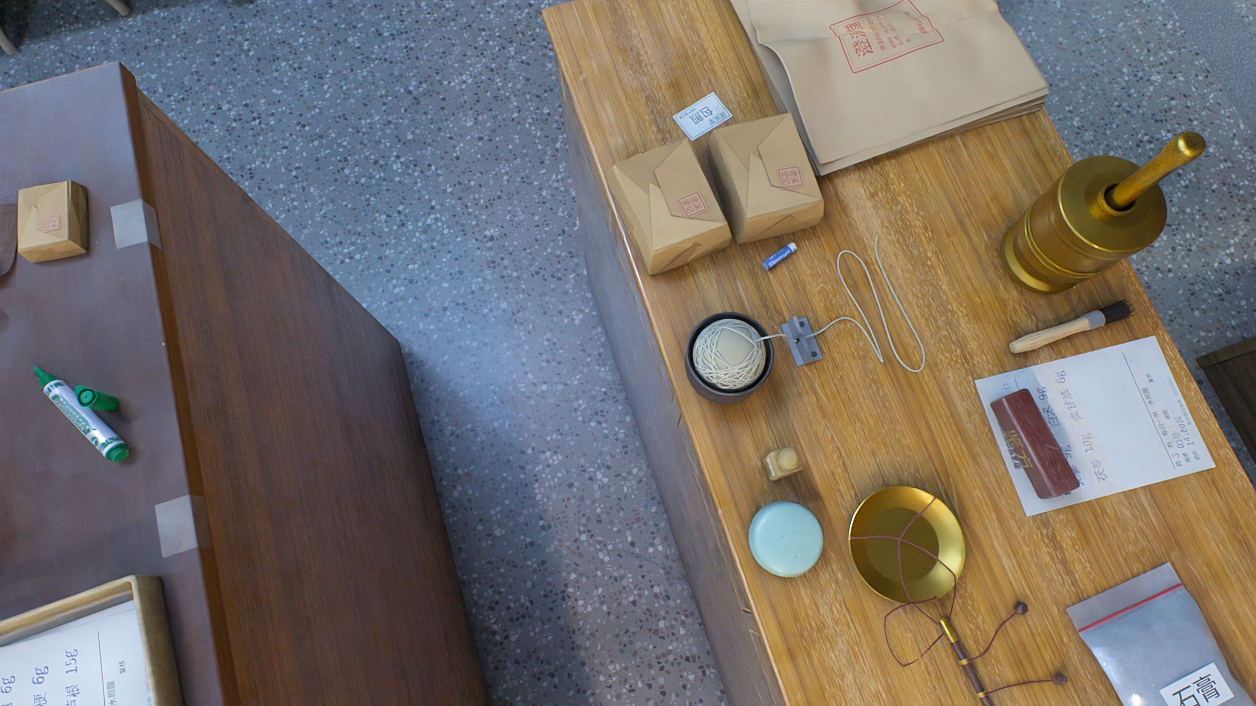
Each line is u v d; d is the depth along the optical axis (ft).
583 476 5.307
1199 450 2.478
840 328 2.602
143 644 1.908
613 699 4.908
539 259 5.764
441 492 5.279
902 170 2.770
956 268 2.662
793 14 2.898
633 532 5.200
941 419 2.513
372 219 5.861
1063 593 2.359
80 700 1.948
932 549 2.389
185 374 2.330
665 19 2.955
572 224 5.845
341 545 3.175
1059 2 6.404
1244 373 5.177
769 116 2.834
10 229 2.348
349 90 6.182
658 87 2.870
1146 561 2.385
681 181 2.571
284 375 3.135
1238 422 5.347
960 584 2.367
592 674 4.950
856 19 2.830
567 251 5.782
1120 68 6.222
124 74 2.537
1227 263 5.741
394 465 4.389
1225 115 6.097
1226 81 6.185
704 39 2.929
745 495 2.445
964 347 2.582
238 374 2.703
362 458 3.830
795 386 2.545
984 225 2.708
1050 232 2.351
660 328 2.603
